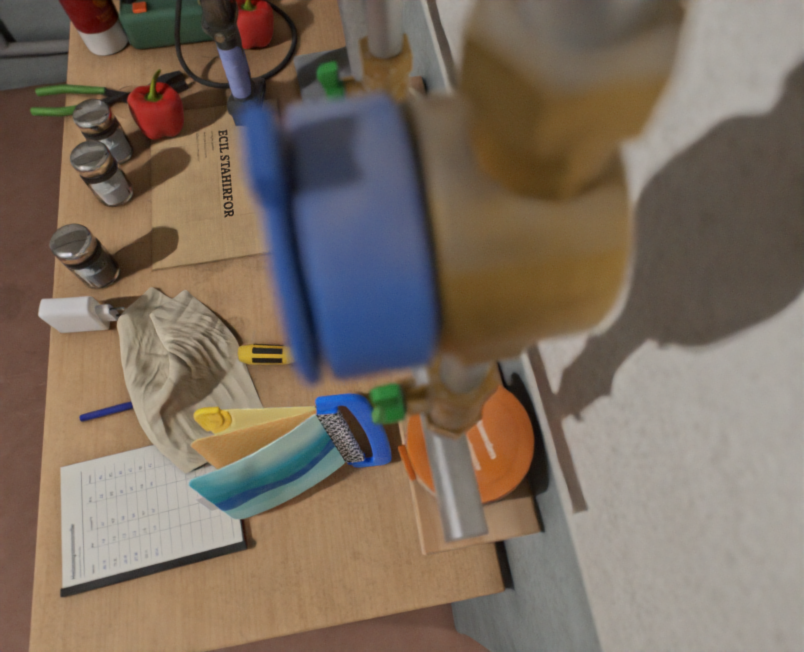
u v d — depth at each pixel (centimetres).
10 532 154.1
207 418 63.6
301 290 13.7
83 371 78.8
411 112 14.0
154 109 87.7
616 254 13.4
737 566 24.0
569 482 43.6
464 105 13.8
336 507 71.6
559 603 51.4
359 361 14.3
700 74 21.3
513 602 71.0
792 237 18.3
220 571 68.8
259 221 87.8
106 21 96.9
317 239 12.4
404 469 73.5
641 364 29.3
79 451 74.5
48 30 199.1
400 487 72.6
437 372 28.4
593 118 10.3
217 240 86.4
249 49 102.7
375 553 69.5
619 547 36.1
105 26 97.4
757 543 22.5
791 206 18.1
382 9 33.7
